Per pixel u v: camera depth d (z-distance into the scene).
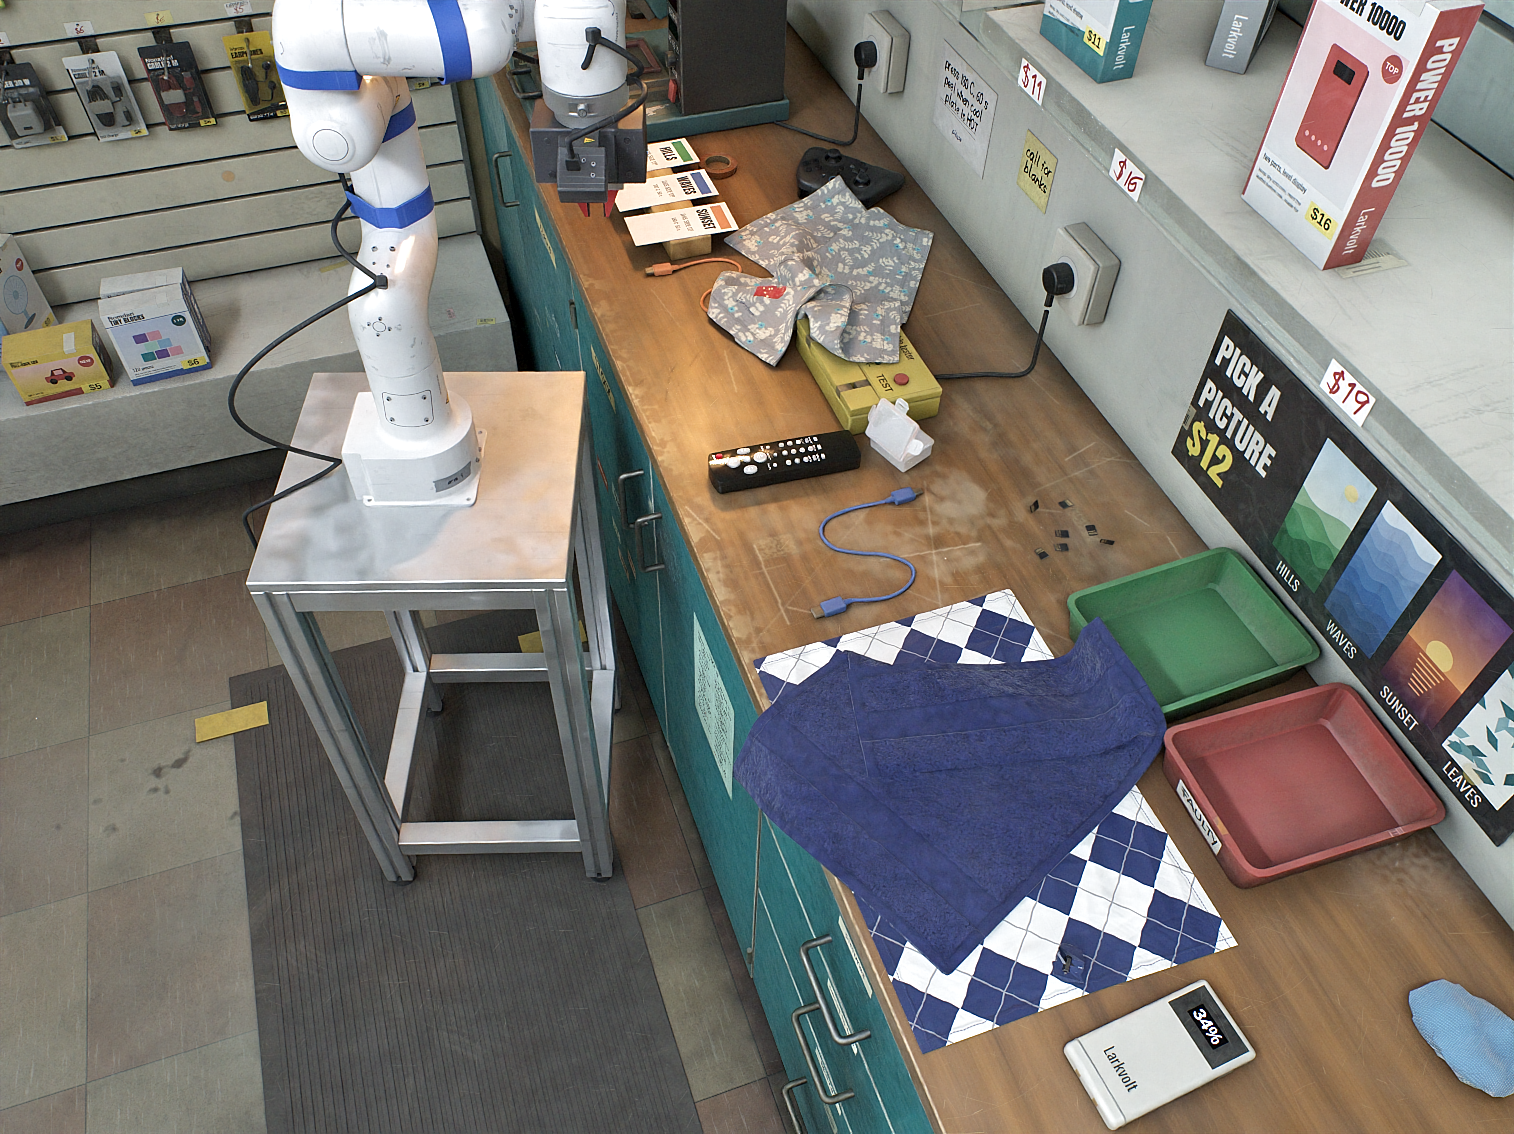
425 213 1.266
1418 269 0.779
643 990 1.770
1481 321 0.744
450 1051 1.705
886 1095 1.077
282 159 2.263
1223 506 1.274
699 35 1.754
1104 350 1.424
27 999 1.744
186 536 2.342
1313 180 0.763
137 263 2.316
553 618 1.373
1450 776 1.057
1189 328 1.260
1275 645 1.217
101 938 1.807
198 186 2.247
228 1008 1.742
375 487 1.355
